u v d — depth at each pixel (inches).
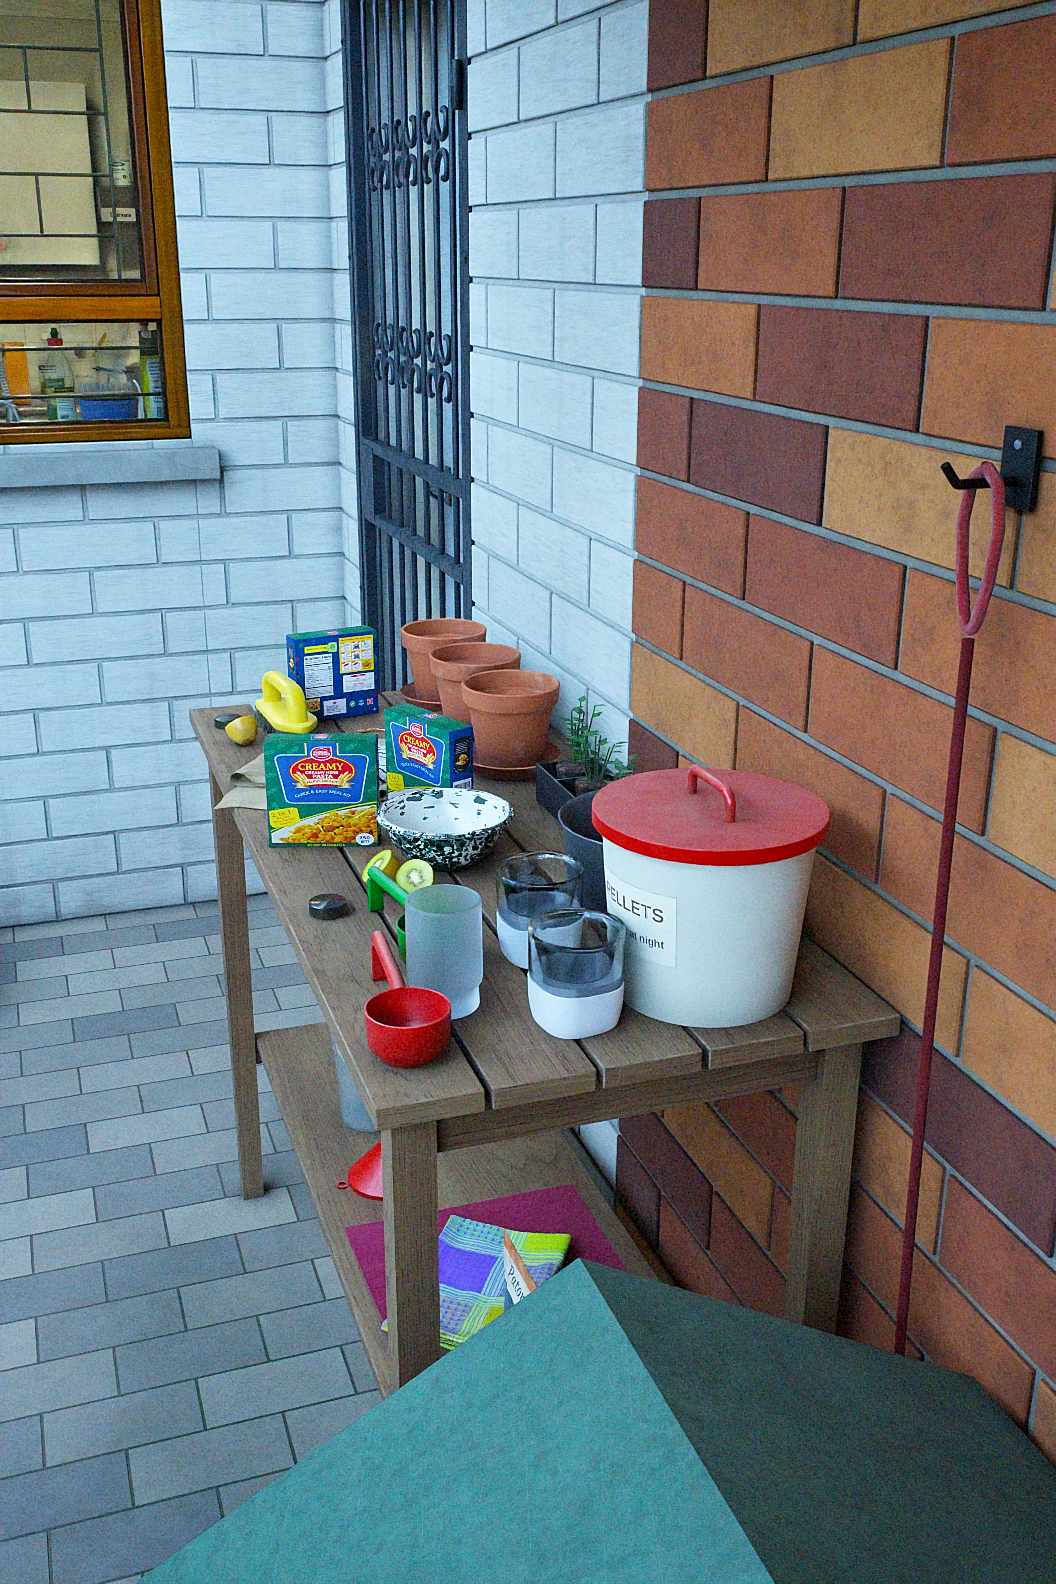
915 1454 43.14
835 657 56.59
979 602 45.25
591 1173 90.06
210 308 127.71
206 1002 125.63
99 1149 105.06
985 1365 52.17
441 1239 75.35
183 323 127.64
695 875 51.04
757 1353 44.03
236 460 132.28
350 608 137.50
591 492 78.19
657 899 52.00
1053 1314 48.15
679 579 69.44
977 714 48.92
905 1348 57.22
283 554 136.36
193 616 135.46
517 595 91.49
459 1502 39.06
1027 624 45.63
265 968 131.62
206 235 125.53
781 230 56.96
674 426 67.79
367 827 69.19
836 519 55.45
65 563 130.28
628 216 70.06
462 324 96.33
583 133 74.05
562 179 77.31
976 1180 51.46
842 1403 43.83
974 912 49.87
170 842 141.63
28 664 132.23
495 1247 75.33
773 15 55.82
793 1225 59.41
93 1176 102.00
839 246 53.53
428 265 124.38
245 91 122.98
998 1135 49.95
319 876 66.25
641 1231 83.50
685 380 66.21
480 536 97.33
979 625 45.65
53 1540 73.26
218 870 91.50
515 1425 40.15
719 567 65.03
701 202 62.93
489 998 55.53
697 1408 38.93
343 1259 75.18
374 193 122.52
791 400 57.63
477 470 96.41
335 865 67.44
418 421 128.79
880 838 55.27
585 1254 75.59
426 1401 42.36
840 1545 36.17
